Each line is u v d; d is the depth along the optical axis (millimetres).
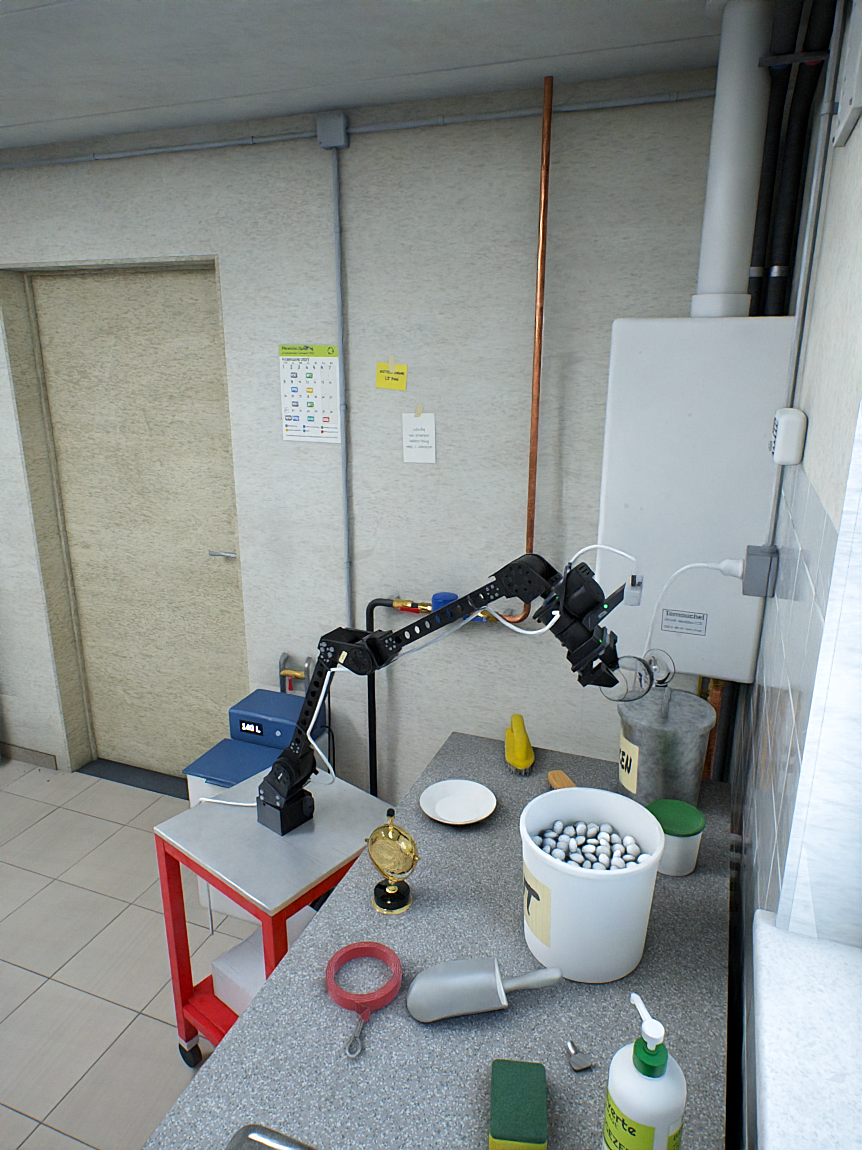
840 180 1016
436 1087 927
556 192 1966
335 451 2398
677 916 1208
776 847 890
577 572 1237
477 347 2148
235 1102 907
